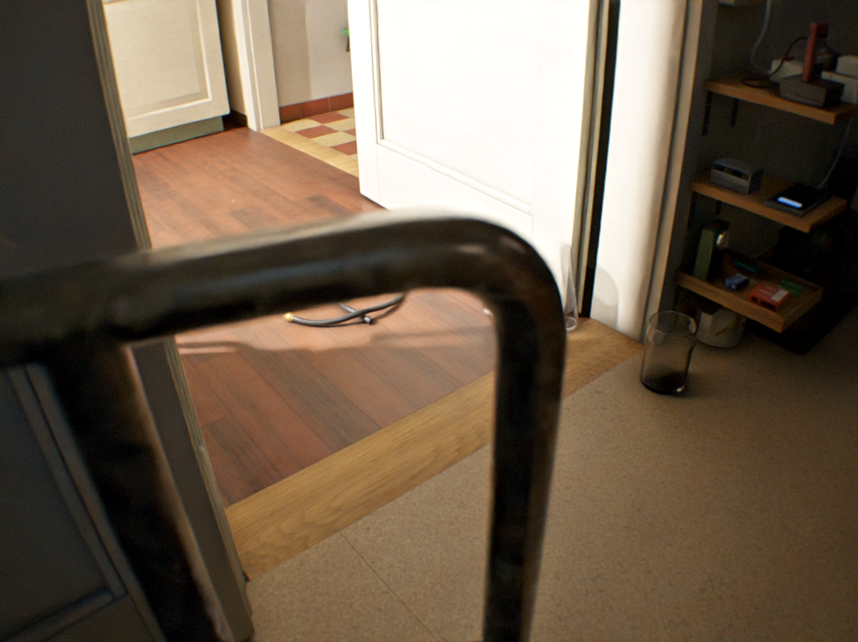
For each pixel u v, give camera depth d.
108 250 0.511
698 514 0.984
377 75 1.805
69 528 0.597
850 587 0.842
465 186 1.619
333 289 0.228
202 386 1.292
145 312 0.210
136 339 0.216
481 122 1.511
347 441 1.153
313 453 1.129
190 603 0.288
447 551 0.948
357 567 0.927
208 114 2.697
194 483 0.664
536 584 0.369
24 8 0.396
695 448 1.109
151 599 0.281
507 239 0.247
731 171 1.178
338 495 1.042
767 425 1.148
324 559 0.940
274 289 0.221
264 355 1.378
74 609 0.622
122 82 2.416
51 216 0.469
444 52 1.537
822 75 1.023
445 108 1.609
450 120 1.609
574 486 1.048
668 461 1.086
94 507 0.590
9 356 0.202
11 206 0.444
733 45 1.120
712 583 0.875
